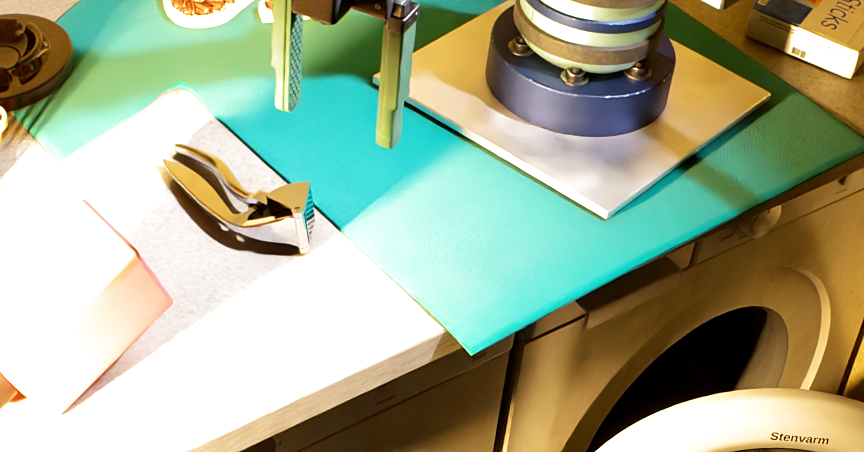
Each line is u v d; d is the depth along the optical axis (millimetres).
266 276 1319
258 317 1286
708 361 2144
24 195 1344
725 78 1596
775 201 1531
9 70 1430
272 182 1402
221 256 1327
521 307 1336
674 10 1693
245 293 1302
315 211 1383
